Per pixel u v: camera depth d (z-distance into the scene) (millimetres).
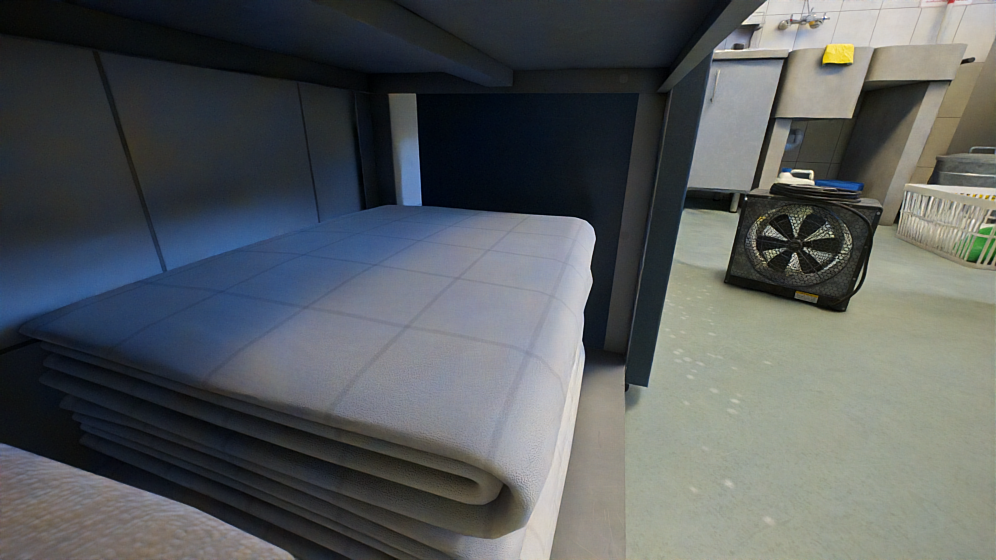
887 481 517
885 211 2026
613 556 308
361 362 173
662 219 548
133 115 316
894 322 967
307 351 181
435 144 619
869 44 2235
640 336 618
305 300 229
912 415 642
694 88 484
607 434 432
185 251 367
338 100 537
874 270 1347
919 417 637
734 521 458
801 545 433
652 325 606
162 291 245
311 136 499
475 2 237
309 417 151
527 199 601
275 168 452
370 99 583
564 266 304
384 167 615
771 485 506
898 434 599
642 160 492
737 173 2168
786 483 510
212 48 355
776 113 2032
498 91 518
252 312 216
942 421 630
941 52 1737
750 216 1108
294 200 485
